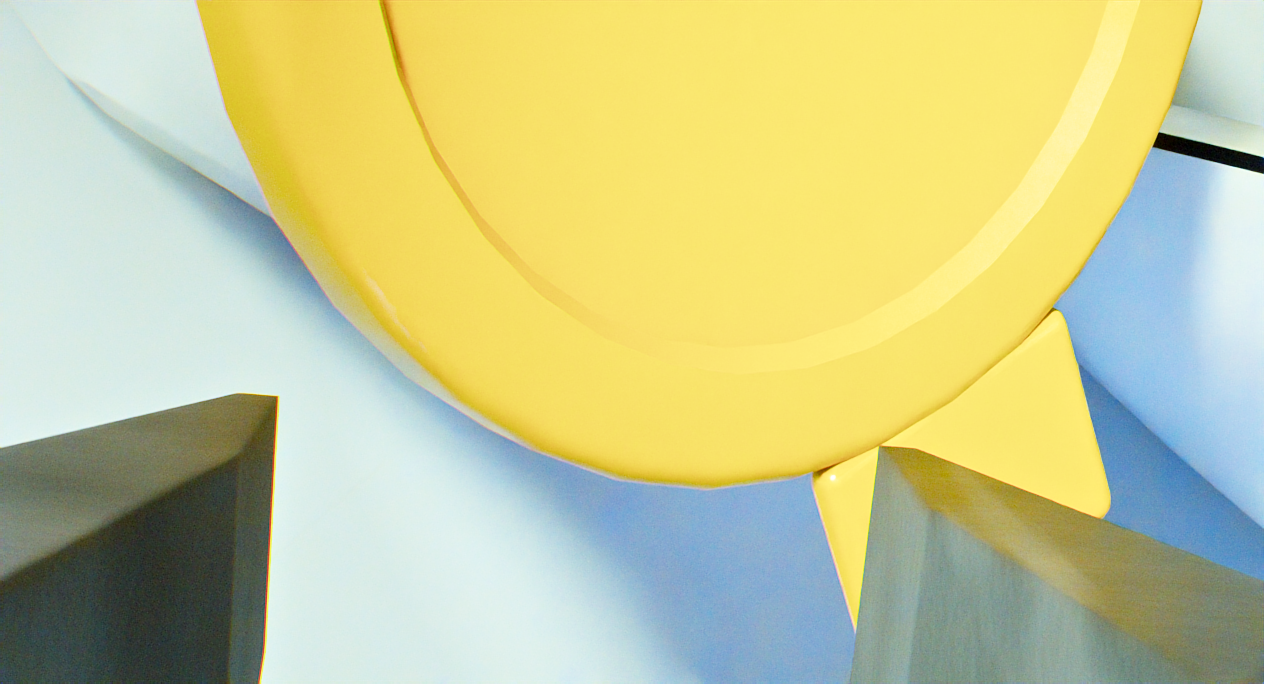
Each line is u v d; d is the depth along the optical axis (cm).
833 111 18.1
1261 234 22.0
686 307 17.6
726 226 17.7
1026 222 19.0
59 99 21.1
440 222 16.3
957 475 11.6
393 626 23.5
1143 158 19.6
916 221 18.6
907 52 18.4
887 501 11.8
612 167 17.2
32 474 9.4
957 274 18.8
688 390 17.5
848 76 18.1
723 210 17.7
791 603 26.0
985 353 19.0
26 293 21.2
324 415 22.8
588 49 16.9
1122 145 19.4
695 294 17.7
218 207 22.0
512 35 16.6
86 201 21.4
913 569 11.0
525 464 24.0
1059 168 19.1
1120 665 8.7
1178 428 25.5
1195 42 28.1
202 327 22.1
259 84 15.7
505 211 16.7
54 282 21.3
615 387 17.2
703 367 17.6
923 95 18.5
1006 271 18.9
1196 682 8.2
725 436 17.7
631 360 17.2
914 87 18.5
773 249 18.0
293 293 22.5
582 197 17.1
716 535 25.4
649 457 17.4
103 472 9.5
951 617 10.4
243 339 22.3
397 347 16.5
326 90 15.8
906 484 11.3
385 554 23.3
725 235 17.7
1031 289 19.1
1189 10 19.7
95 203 21.4
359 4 15.8
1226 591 9.6
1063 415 19.5
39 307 21.3
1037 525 10.5
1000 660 9.8
